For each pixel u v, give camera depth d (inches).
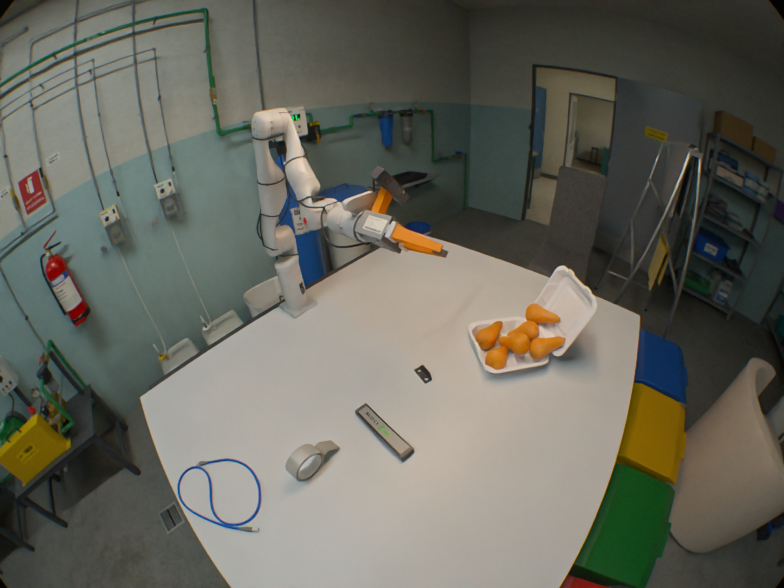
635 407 33.99
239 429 28.34
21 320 27.57
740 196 54.51
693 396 49.65
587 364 32.70
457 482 23.35
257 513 20.72
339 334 40.65
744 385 21.45
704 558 16.23
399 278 51.21
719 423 24.76
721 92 39.99
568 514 18.65
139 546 29.36
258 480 23.46
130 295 52.05
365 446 27.10
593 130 301.14
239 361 36.87
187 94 44.52
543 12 74.35
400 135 101.34
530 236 128.54
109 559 23.24
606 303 42.22
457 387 32.39
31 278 28.84
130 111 36.19
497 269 52.12
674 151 39.30
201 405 30.64
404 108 96.74
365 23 66.94
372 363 36.13
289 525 20.10
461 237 128.79
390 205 112.92
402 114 92.71
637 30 52.39
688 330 69.47
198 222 60.89
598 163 321.62
